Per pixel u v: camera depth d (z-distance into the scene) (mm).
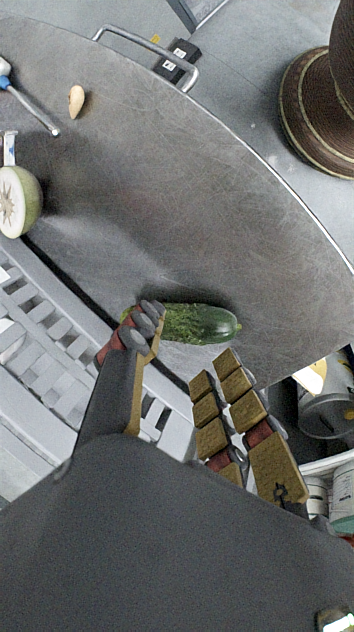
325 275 188
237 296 229
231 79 701
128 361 77
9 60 151
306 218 171
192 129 164
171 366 311
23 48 141
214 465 108
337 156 604
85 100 170
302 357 238
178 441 269
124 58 140
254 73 659
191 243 217
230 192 182
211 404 144
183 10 455
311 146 638
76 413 473
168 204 204
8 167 185
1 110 192
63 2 232
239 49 612
